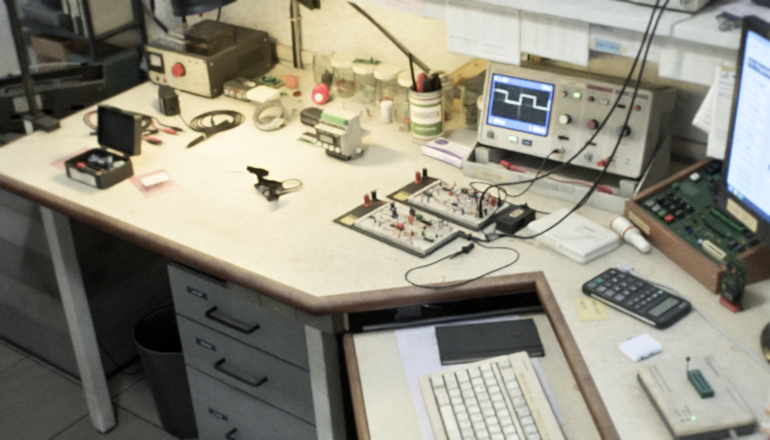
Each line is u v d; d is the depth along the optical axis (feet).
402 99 8.320
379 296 6.076
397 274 6.229
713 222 6.168
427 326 6.292
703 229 6.148
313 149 7.672
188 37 8.416
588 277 6.087
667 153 6.887
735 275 5.616
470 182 7.098
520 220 6.558
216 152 7.723
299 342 7.221
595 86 6.697
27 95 8.187
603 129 6.716
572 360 5.488
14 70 10.401
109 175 7.312
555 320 5.780
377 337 6.236
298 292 6.130
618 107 6.620
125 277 9.549
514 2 6.040
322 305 6.054
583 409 5.594
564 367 5.900
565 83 6.799
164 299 9.985
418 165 7.369
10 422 9.260
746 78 5.261
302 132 7.922
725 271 5.738
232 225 6.820
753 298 5.818
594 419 5.136
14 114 8.890
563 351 5.617
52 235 8.142
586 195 6.037
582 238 6.290
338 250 6.490
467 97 8.093
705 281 5.913
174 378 8.588
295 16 8.757
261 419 7.892
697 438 4.862
